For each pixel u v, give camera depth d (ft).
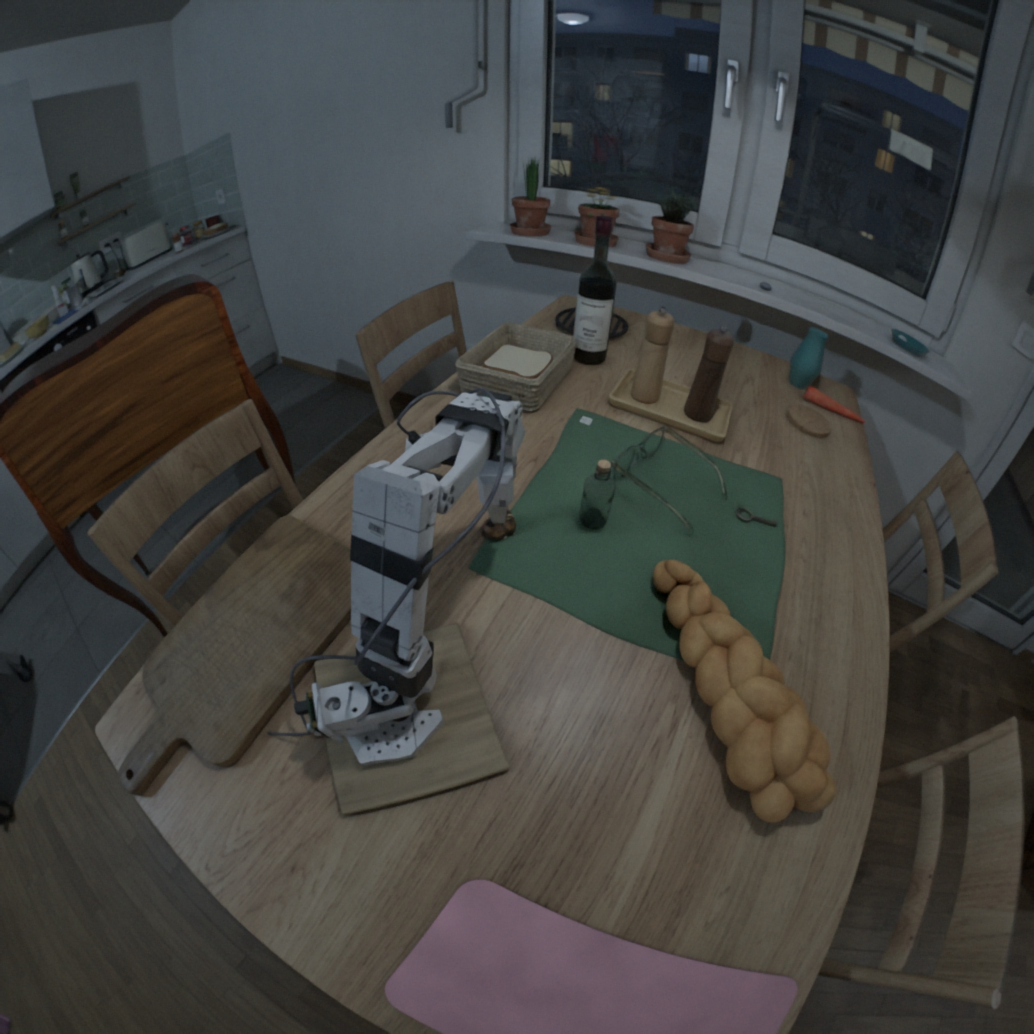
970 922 0.455
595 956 0.781
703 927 0.811
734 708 1.154
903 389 2.939
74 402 2.099
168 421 2.847
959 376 2.304
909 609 4.066
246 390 3.290
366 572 0.949
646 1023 0.586
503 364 2.548
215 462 2.255
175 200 5.433
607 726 1.300
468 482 1.055
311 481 5.527
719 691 1.224
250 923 0.761
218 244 5.461
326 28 2.745
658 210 3.212
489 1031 0.596
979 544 1.684
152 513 1.951
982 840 0.691
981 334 2.107
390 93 3.305
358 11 2.511
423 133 3.571
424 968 0.748
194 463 2.137
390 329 3.191
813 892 0.811
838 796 1.032
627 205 3.314
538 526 1.879
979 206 1.465
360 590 0.974
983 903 0.466
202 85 3.722
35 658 3.258
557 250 3.405
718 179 2.753
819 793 0.921
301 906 0.844
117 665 3.495
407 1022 0.603
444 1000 0.672
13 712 2.644
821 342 2.500
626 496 2.006
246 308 6.581
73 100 2.278
